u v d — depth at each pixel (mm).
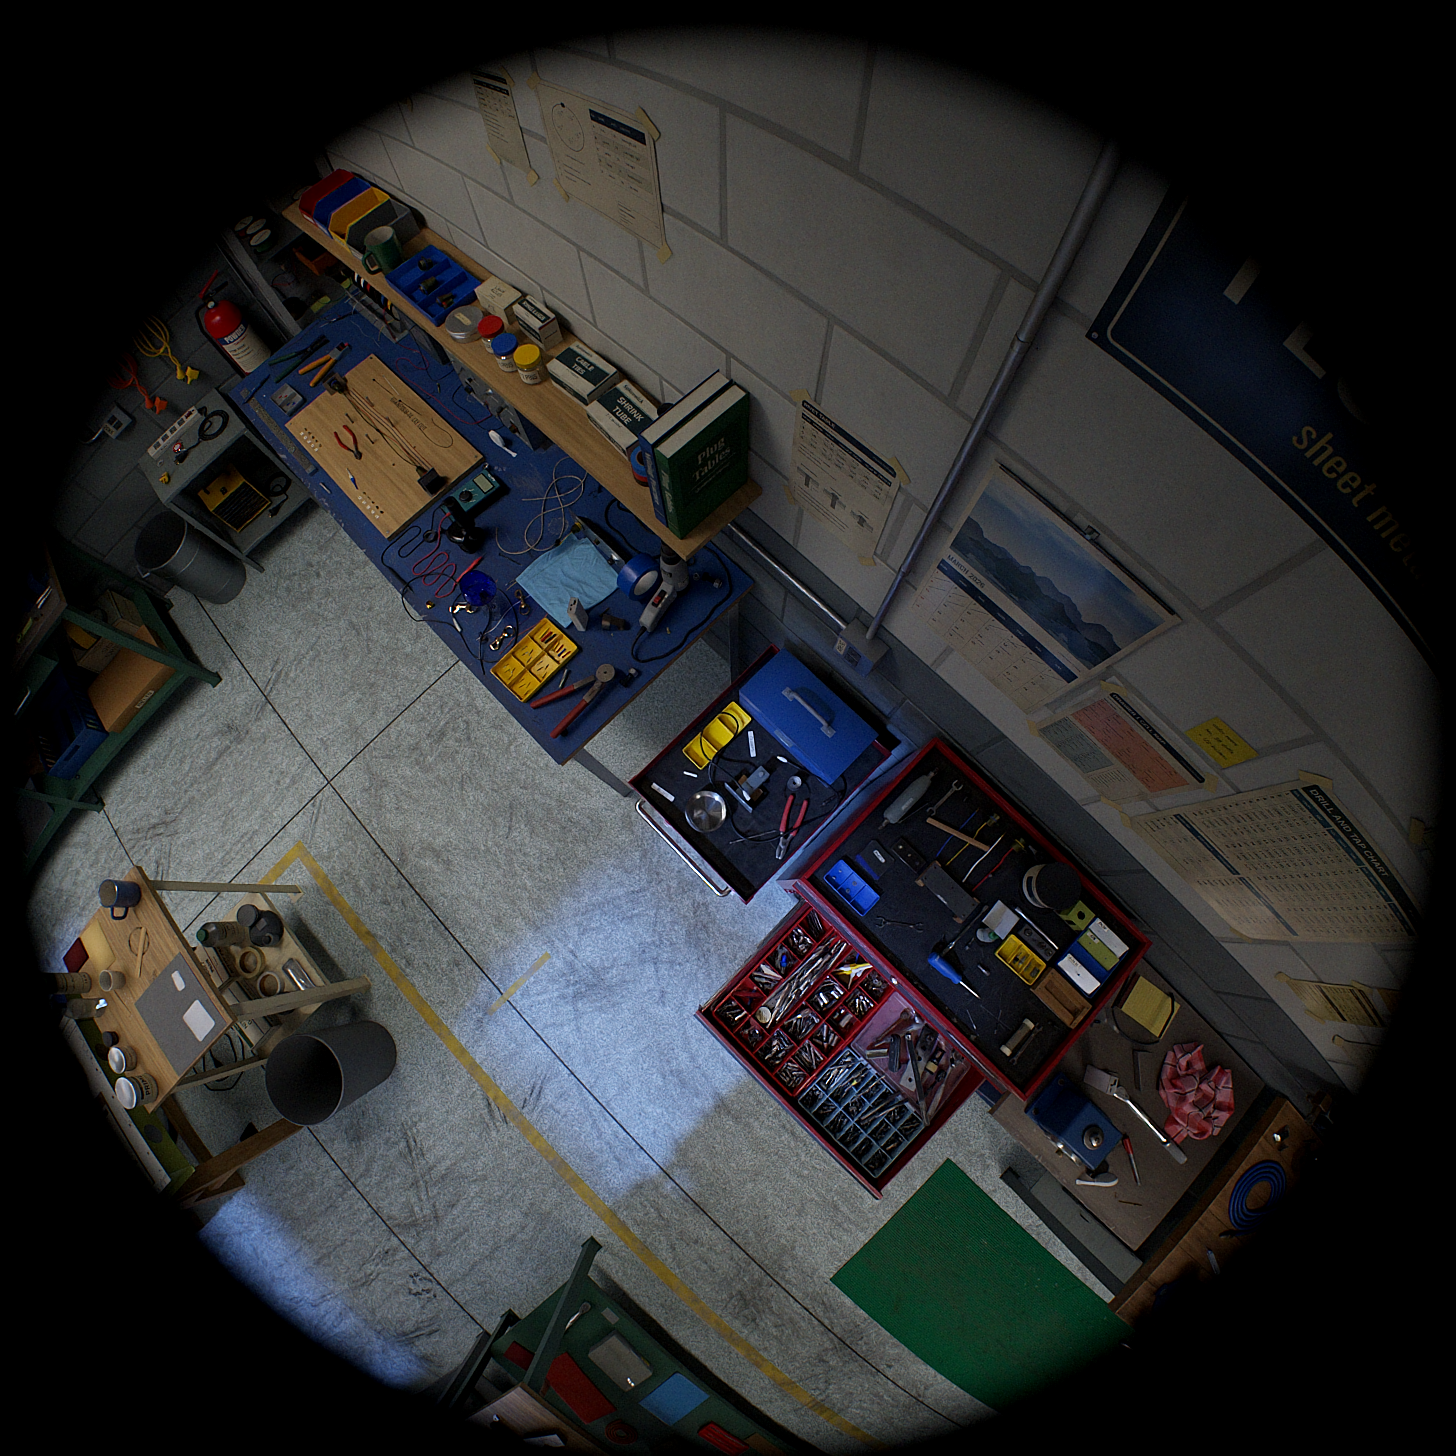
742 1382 1987
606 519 1702
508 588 1669
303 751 2532
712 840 1675
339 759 2522
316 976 2095
